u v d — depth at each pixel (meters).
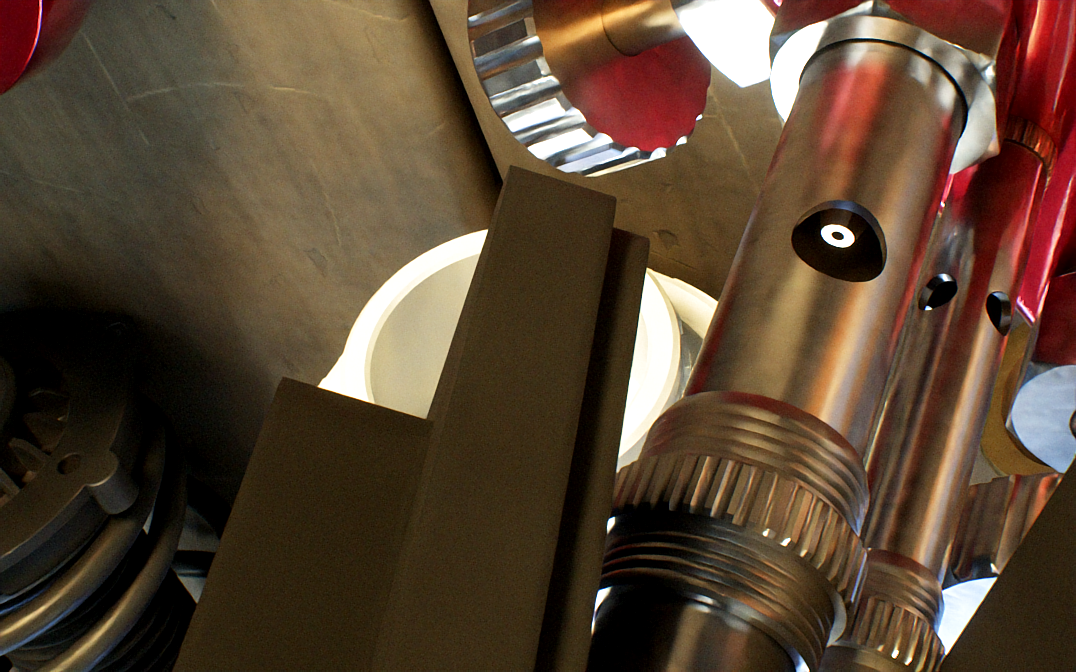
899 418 0.109
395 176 0.262
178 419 0.348
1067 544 0.088
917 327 0.114
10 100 0.284
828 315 0.099
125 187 0.291
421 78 0.244
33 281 0.327
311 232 0.281
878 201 0.104
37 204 0.306
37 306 0.334
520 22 0.141
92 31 0.262
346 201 0.272
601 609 0.093
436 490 0.067
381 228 0.274
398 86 0.246
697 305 0.249
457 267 0.235
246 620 0.071
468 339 0.074
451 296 0.238
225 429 0.344
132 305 0.320
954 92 0.111
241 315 0.309
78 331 0.324
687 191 0.241
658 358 0.218
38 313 0.332
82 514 0.296
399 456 0.079
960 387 0.110
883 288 0.102
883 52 0.111
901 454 0.107
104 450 0.298
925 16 0.110
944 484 0.106
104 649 0.302
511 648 0.063
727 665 0.088
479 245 0.235
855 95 0.109
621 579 0.091
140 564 0.307
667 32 0.143
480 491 0.068
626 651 0.089
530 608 0.064
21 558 0.290
